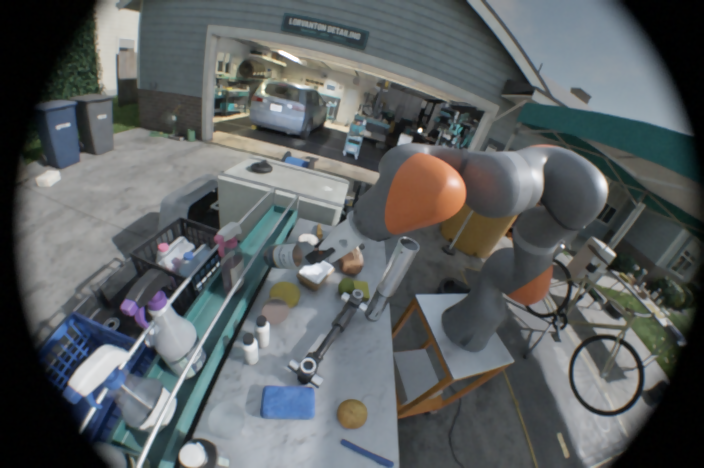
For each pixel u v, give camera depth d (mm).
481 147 4034
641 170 1933
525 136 3828
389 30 3086
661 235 4332
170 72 3395
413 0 2800
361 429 450
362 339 668
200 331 499
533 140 3851
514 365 1697
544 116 1743
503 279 698
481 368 758
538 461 991
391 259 616
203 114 3860
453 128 6382
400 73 3435
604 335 1311
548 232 475
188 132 3801
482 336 793
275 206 1043
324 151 5649
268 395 434
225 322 545
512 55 2873
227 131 5059
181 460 196
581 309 2776
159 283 290
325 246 468
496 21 2628
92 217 1634
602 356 1980
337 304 758
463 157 390
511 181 349
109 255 1420
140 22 2773
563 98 4184
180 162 3094
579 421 1254
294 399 445
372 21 3025
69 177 1925
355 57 3331
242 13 2928
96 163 2366
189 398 343
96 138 2414
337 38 3168
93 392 467
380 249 1110
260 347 550
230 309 582
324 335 645
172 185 2526
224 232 497
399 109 11007
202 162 3297
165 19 2833
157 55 3190
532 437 1145
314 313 700
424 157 344
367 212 398
